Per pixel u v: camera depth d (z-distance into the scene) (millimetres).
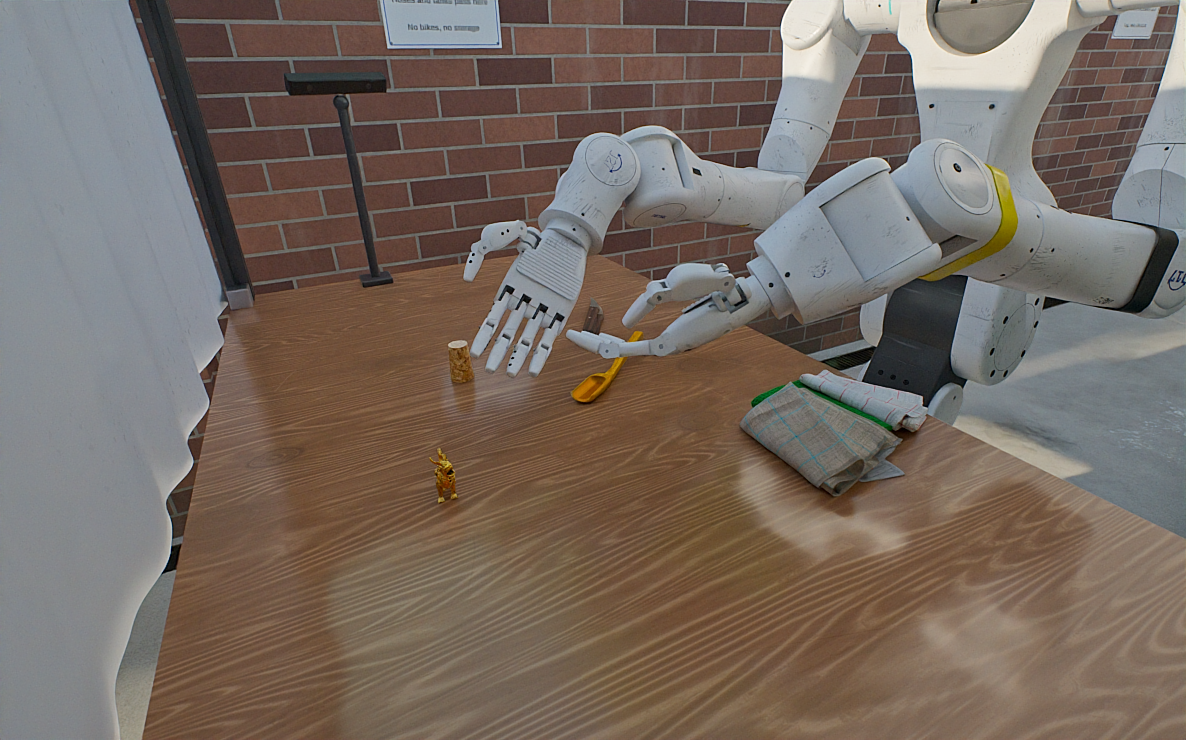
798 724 353
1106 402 2155
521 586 457
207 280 1022
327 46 1404
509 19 1558
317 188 1507
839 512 524
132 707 1183
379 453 632
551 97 1684
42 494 356
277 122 1416
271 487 583
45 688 289
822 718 356
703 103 1908
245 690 384
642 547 492
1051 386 2276
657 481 573
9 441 335
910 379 877
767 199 841
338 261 1595
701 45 1829
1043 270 518
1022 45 657
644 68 1775
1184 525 1564
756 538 498
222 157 1394
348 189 1540
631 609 434
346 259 1602
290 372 825
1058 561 464
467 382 780
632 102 1798
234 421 704
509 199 1741
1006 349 829
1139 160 586
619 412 696
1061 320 2876
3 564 287
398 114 1526
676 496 552
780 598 439
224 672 397
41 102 461
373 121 1506
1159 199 580
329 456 630
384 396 751
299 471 606
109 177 590
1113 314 2926
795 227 448
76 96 553
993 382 846
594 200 620
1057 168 2917
